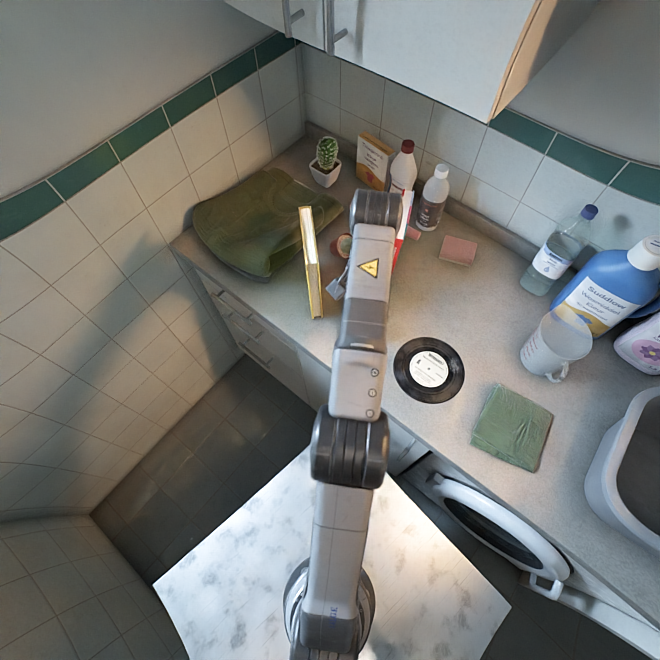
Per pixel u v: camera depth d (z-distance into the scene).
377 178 1.168
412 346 0.982
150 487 1.684
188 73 0.871
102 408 1.314
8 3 0.653
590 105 0.747
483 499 1.069
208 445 1.763
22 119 0.700
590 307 0.898
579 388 0.930
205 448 1.758
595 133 0.772
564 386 0.933
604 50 0.697
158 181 0.978
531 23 0.472
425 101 0.962
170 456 1.743
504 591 1.496
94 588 1.278
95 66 0.732
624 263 0.788
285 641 0.829
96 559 1.404
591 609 1.128
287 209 1.161
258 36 0.958
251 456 1.741
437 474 1.226
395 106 1.032
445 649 0.821
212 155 1.069
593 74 0.719
